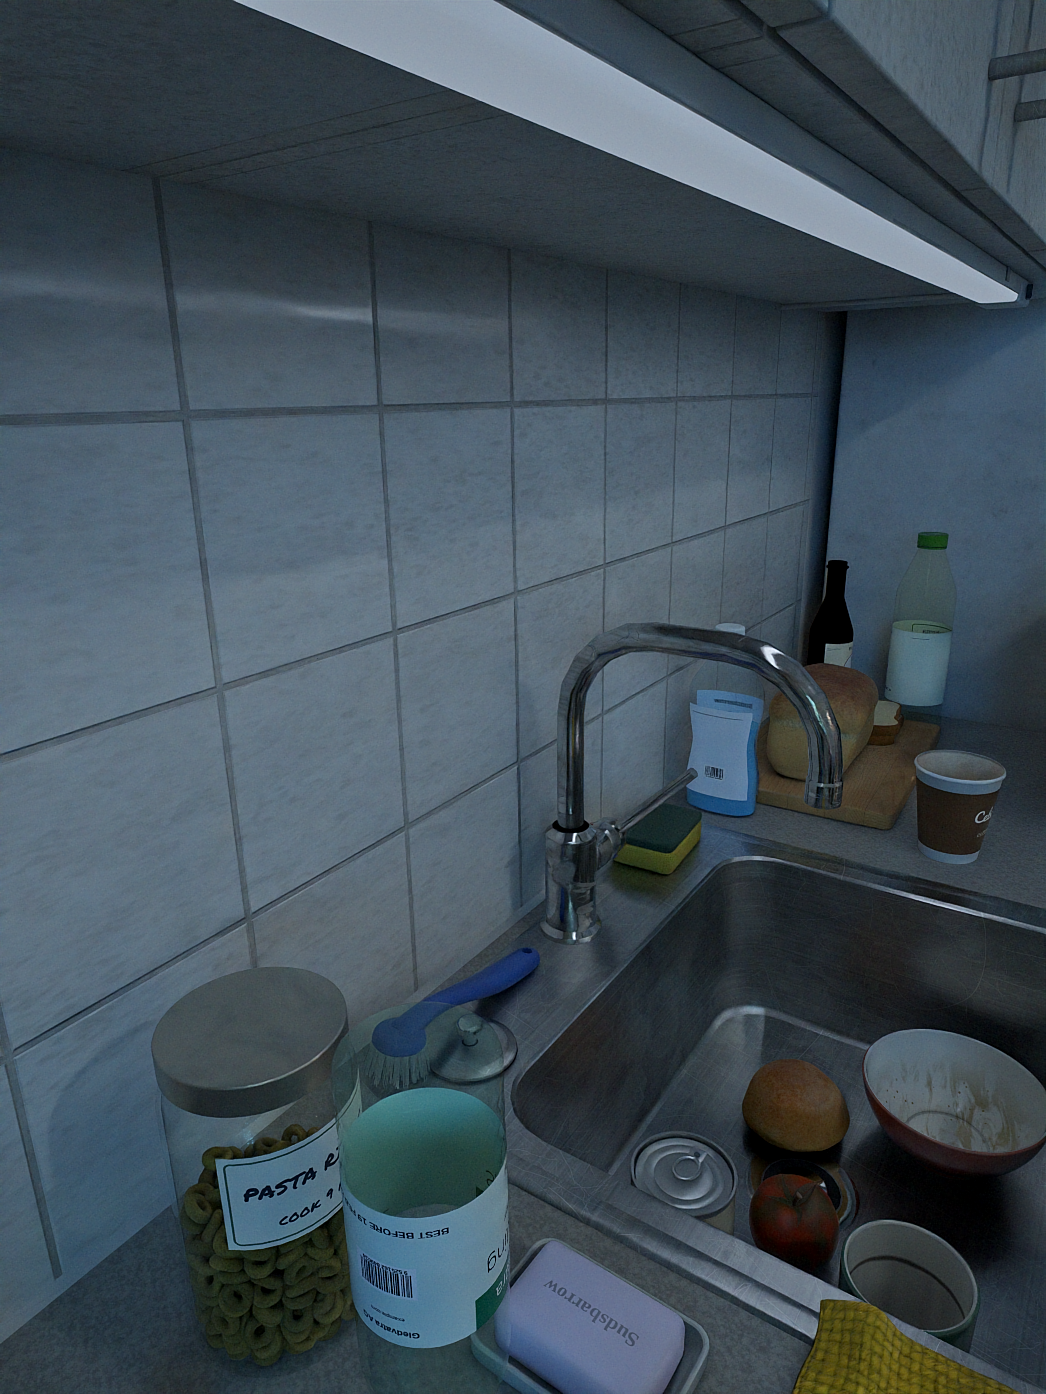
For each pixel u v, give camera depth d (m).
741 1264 0.504
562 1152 0.581
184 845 0.523
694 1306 0.484
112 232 0.431
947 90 0.395
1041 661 1.281
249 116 0.351
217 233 0.477
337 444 0.570
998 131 0.499
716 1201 0.622
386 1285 0.338
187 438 0.482
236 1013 0.448
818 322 1.274
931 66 0.368
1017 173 0.564
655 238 0.647
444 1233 0.329
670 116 0.291
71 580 0.442
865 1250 0.621
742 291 1.001
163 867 0.513
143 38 0.274
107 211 0.428
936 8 0.361
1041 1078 0.835
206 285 0.477
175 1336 0.473
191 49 0.283
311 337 0.540
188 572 0.496
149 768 0.495
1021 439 1.224
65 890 0.466
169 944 0.525
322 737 0.601
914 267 0.648
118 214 0.432
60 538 0.434
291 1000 0.457
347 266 0.554
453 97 0.333
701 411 1.004
